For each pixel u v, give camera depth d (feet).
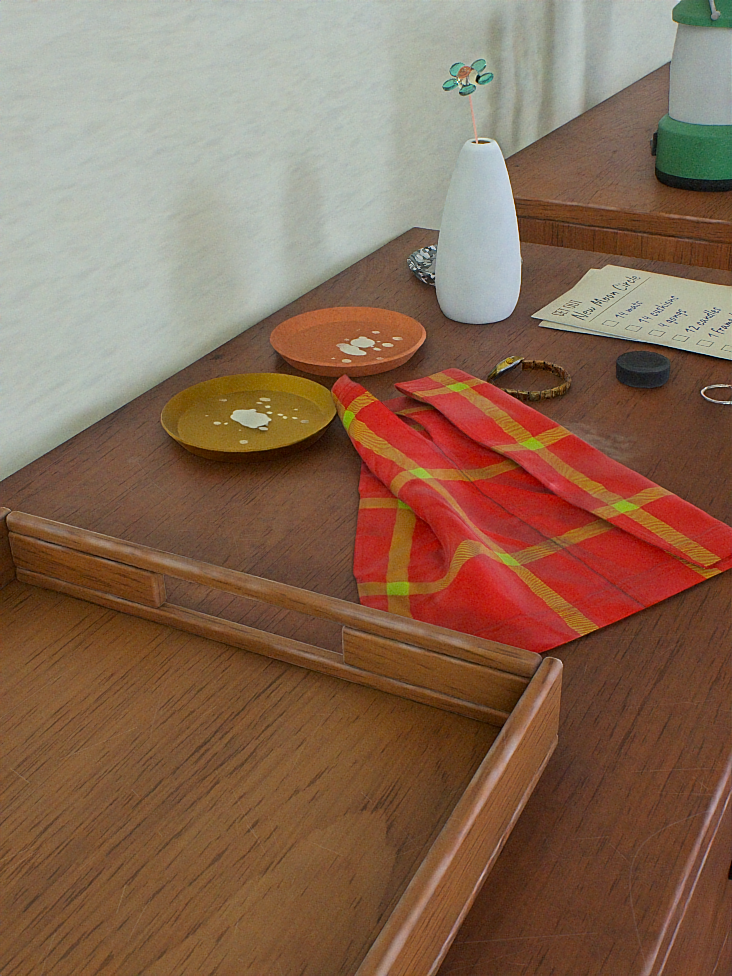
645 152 3.907
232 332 2.708
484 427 2.181
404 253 3.170
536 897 1.283
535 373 2.475
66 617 1.723
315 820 1.363
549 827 1.371
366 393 2.185
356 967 1.187
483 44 3.551
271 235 2.762
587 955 1.216
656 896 1.280
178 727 1.509
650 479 2.074
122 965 1.196
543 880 1.303
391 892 1.269
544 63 4.011
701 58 3.335
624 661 1.634
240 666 1.614
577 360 2.528
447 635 1.469
